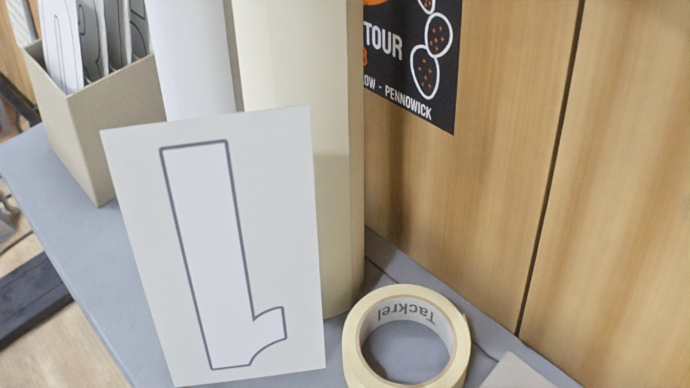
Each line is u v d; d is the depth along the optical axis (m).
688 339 0.378
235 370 0.451
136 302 0.517
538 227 0.450
